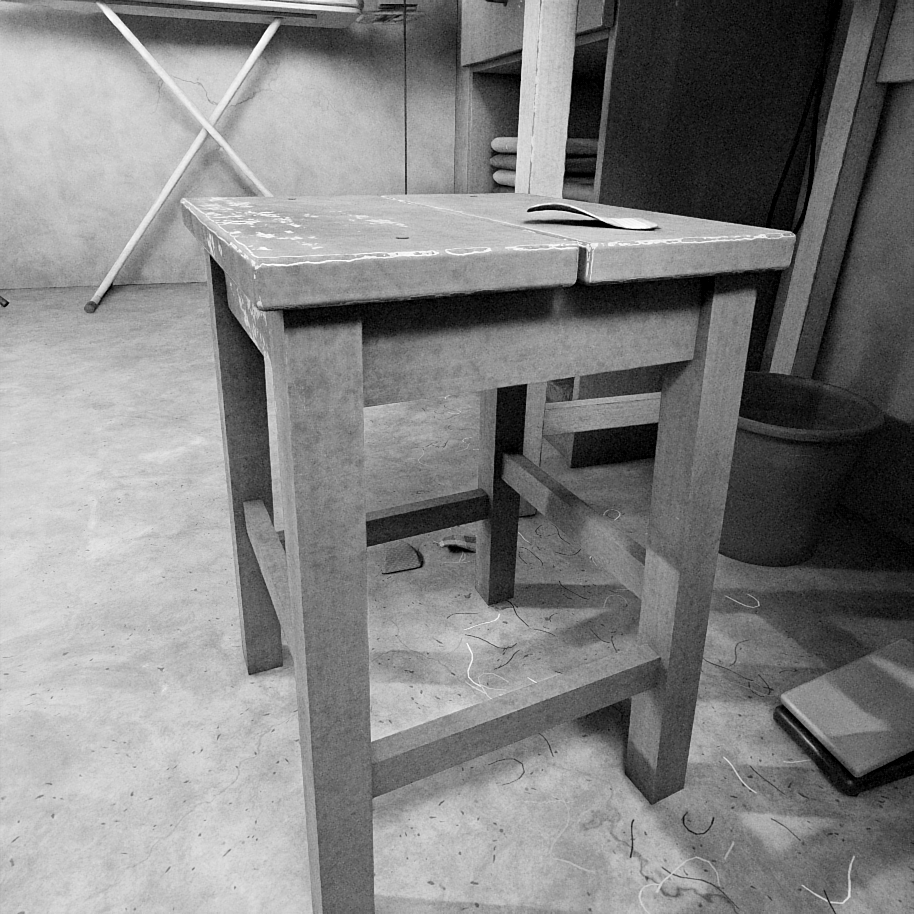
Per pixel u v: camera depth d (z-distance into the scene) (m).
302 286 0.266
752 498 0.817
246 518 0.573
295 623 0.358
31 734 0.596
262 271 0.257
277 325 0.291
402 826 0.524
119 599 0.772
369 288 0.278
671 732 0.518
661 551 0.466
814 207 0.923
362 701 0.370
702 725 0.621
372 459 1.121
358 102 2.353
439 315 0.317
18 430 1.202
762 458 0.787
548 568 0.844
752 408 0.956
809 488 0.792
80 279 2.321
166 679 0.660
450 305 0.318
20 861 0.492
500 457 0.682
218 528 0.915
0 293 2.204
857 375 0.960
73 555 0.850
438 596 0.789
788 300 0.986
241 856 0.499
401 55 2.334
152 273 2.380
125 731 0.602
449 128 2.482
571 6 0.696
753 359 1.124
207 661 0.684
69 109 2.115
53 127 2.122
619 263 0.327
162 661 0.682
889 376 0.912
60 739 0.592
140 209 2.287
